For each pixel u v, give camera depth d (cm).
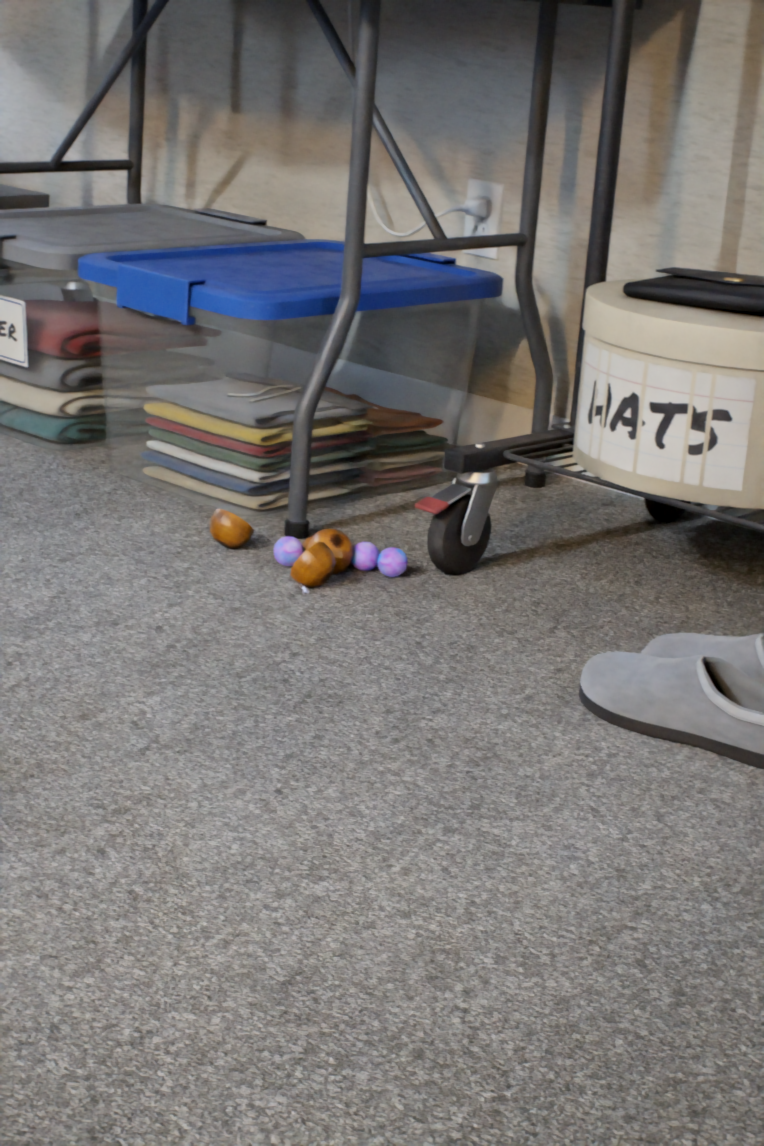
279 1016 139.6
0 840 163.3
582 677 203.6
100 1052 133.4
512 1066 135.4
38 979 142.1
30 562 235.9
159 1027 137.0
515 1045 138.1
